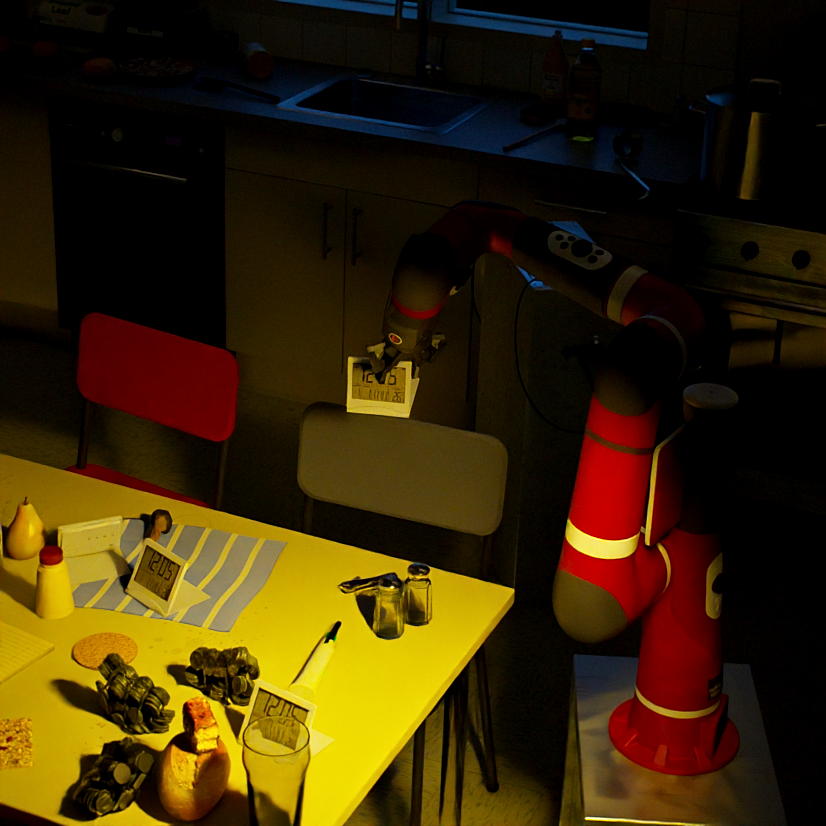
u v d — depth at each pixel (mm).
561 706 3897
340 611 2849
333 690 2642
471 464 3326
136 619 2809
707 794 2694
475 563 4465
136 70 5300
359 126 4849
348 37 5413
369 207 4916
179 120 5081
